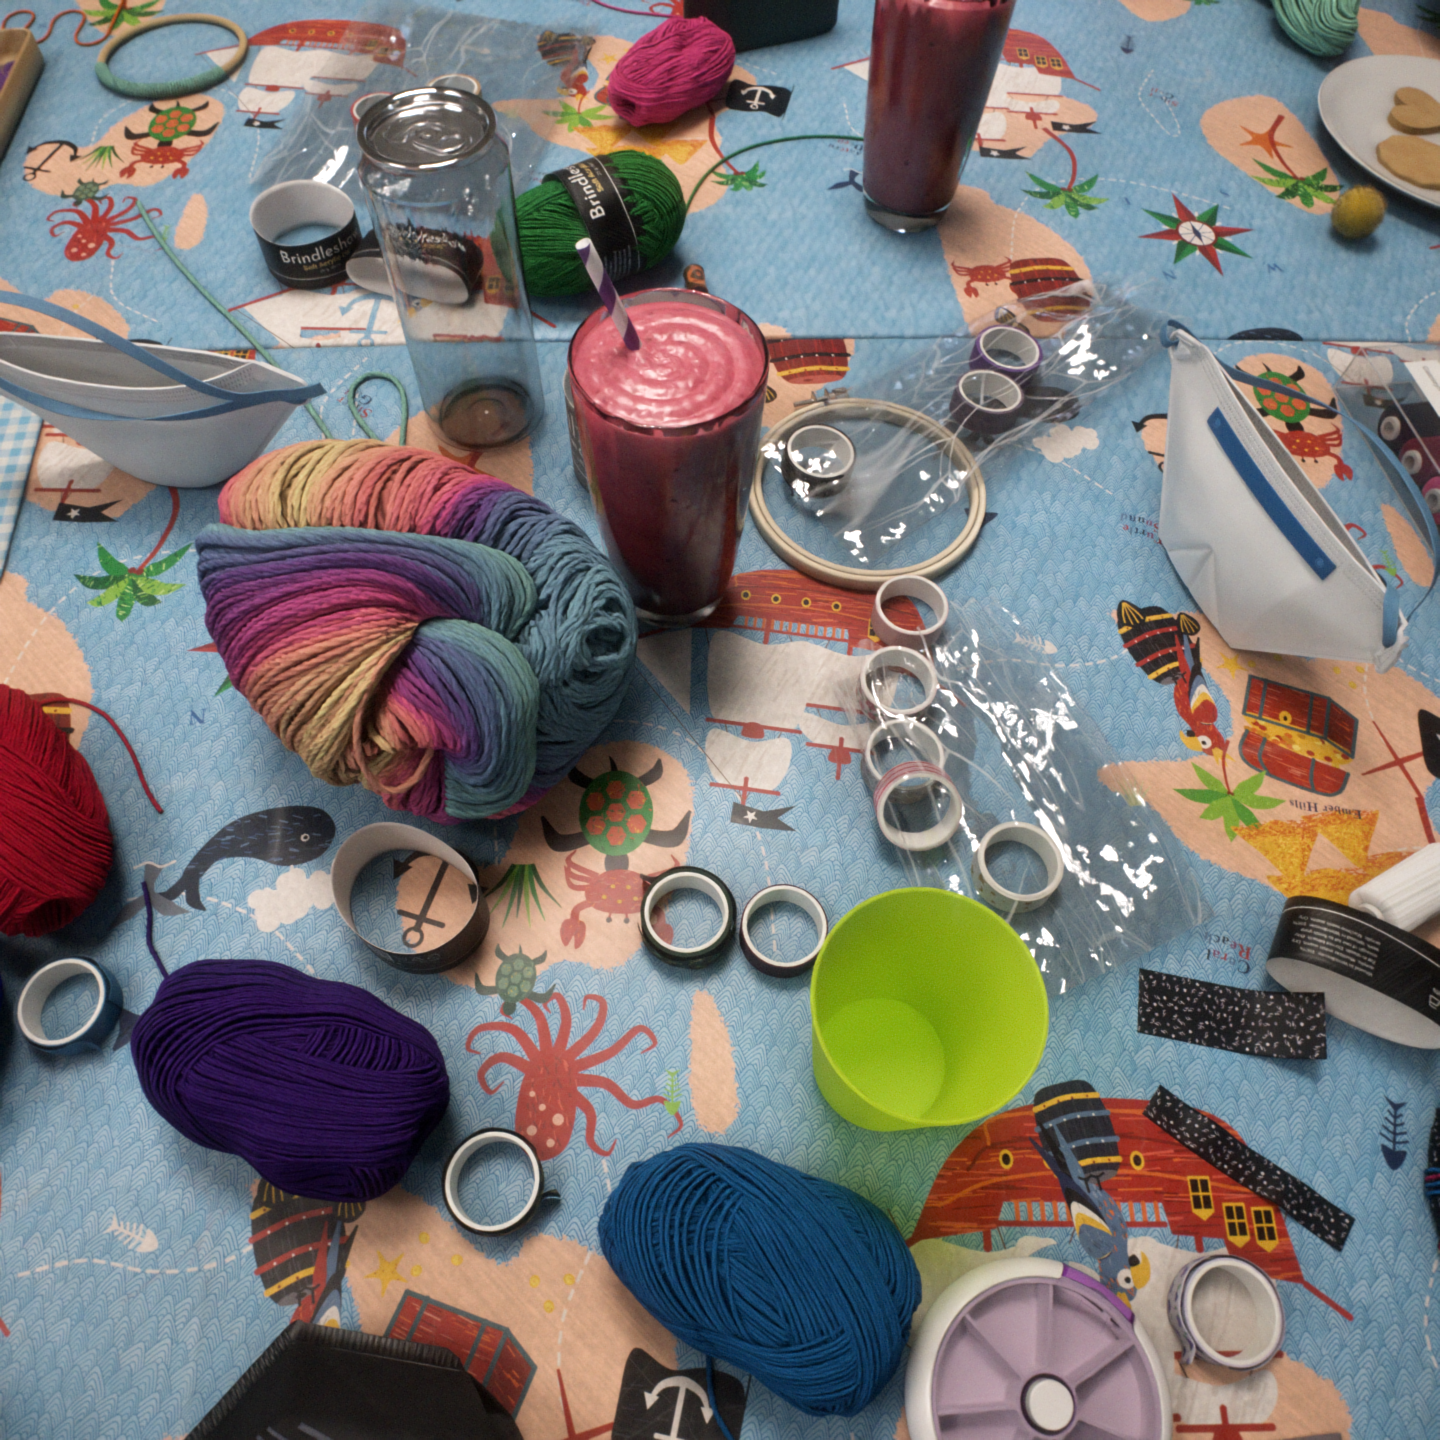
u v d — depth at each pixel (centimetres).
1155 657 52.8
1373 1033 43.8
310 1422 32.0
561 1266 39.2
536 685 40.8
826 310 64.2
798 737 50.1
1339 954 42.0
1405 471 42.5
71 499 56.0
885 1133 41.7
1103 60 78.7
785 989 44.4
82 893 42.2
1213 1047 43.6
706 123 73.2
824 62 77.3
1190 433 51.8
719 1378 37.5
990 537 56.1
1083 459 58.9
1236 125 75.2
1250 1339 38.4
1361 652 45.9
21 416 58.4
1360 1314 38.8
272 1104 35.7
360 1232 39.5
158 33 77.9
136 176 69.3
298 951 44.6
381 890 46.0
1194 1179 41.1
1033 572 55.1
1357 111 75.3
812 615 53.4
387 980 44.1
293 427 58.7
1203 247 68.2
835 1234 34.4
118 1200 39.7
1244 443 48.7
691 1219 35.1
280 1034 36.9
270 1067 35.9
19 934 44.6
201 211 67.6
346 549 38.0
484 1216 39.9
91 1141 40.7
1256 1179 41.1
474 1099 42.0
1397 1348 38.2
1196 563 52.9
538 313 63.5
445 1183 39.1
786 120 73.6
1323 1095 42.7
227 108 73.2
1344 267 67.8
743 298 64.5
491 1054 42.8
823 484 54.8
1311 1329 38.5
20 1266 38.5
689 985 44.4
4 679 50.6
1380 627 44.5
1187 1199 40.7
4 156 70.4
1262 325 64.8
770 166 71.0
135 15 79.1
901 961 40.9
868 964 40.9
